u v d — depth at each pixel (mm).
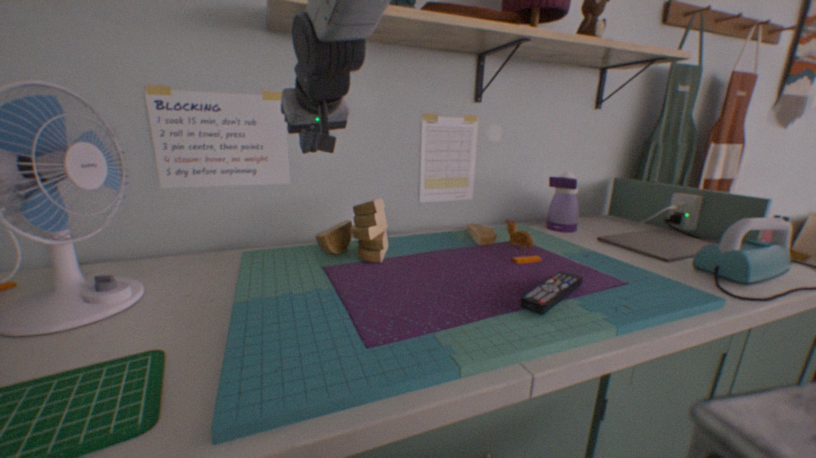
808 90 1810
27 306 598
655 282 762
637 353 569
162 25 814
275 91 934
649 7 1320
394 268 807
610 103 1371
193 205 933
